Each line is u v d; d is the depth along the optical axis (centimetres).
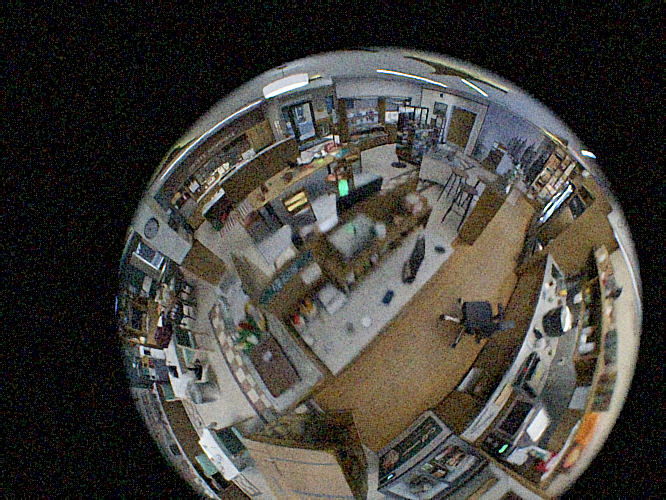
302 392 100.5
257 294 75.2
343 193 77.9
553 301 129.6
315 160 218.7
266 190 187.4
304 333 121.8
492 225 270.1
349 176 246.6
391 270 135.9
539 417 61.9
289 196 184.2
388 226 113.7
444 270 236.6
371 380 196.5
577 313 97.3
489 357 167.6
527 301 160.6
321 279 119.7
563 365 87.9
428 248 142.5
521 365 111.8
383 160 328.5
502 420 87.6
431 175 270.4
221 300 117.8
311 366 105.8
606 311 39.3
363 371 199.4
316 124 348.6
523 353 114.8
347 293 125.8
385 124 293.3
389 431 177.4
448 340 209.9
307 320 124.2
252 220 211.6
